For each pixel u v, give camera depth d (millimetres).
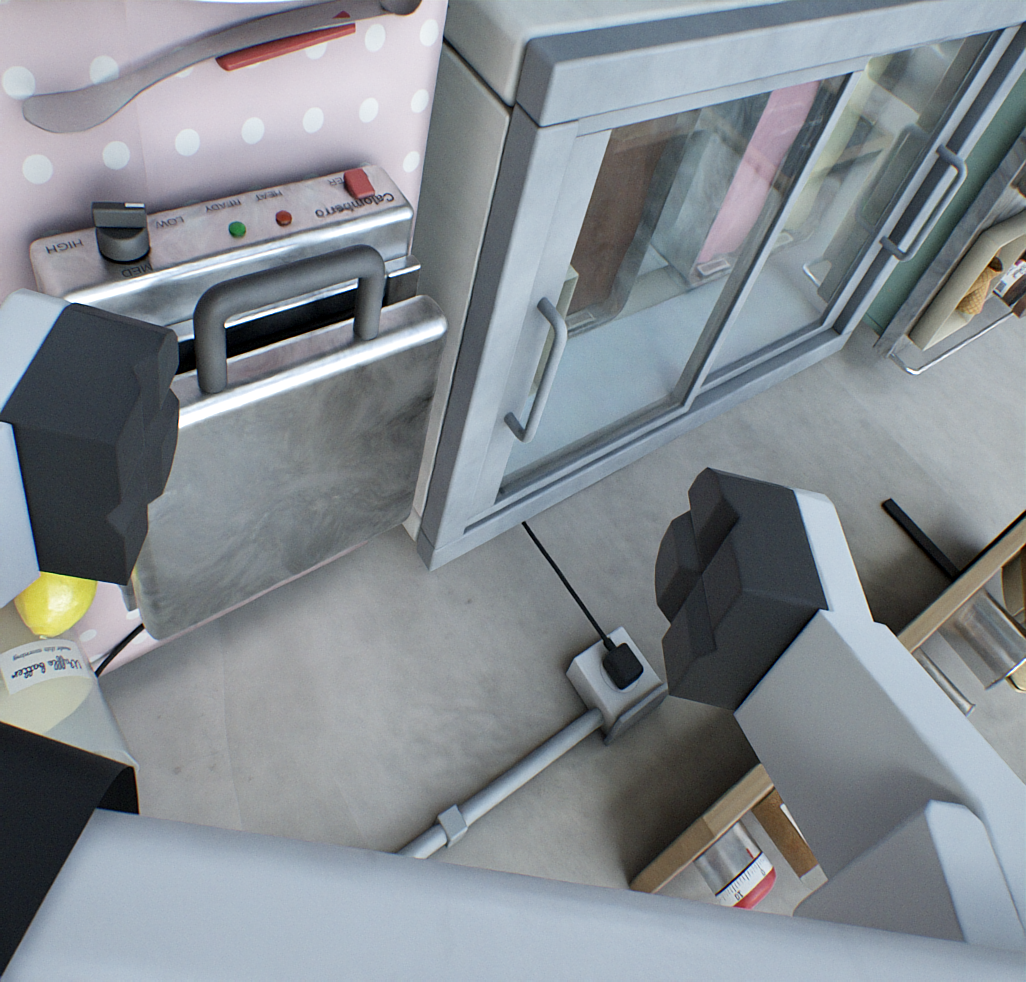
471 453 846
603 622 1062
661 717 1003
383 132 604
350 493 644
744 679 87
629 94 619
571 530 1135
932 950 51
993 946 59
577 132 623
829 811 81
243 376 504
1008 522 1357
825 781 81
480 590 1046
